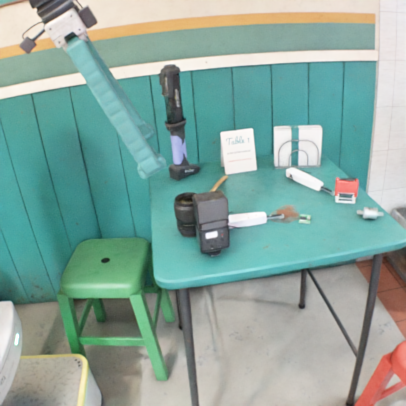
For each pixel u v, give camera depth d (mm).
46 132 1416
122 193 1570
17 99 1341
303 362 1385
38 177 1498
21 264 1686
